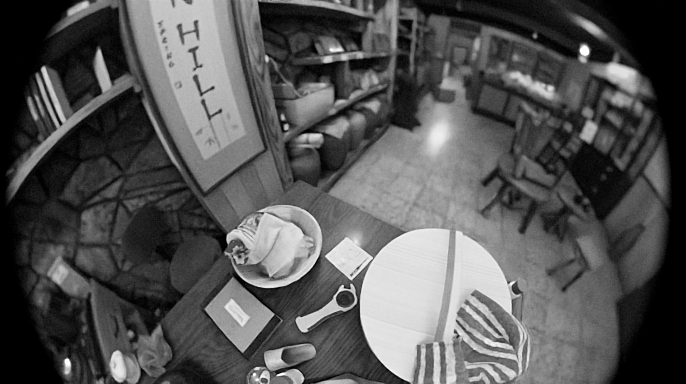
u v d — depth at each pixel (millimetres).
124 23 159
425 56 4613
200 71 480
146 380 166
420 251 360
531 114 779
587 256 534
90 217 366
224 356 282
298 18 963
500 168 1198
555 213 1158
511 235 1240
